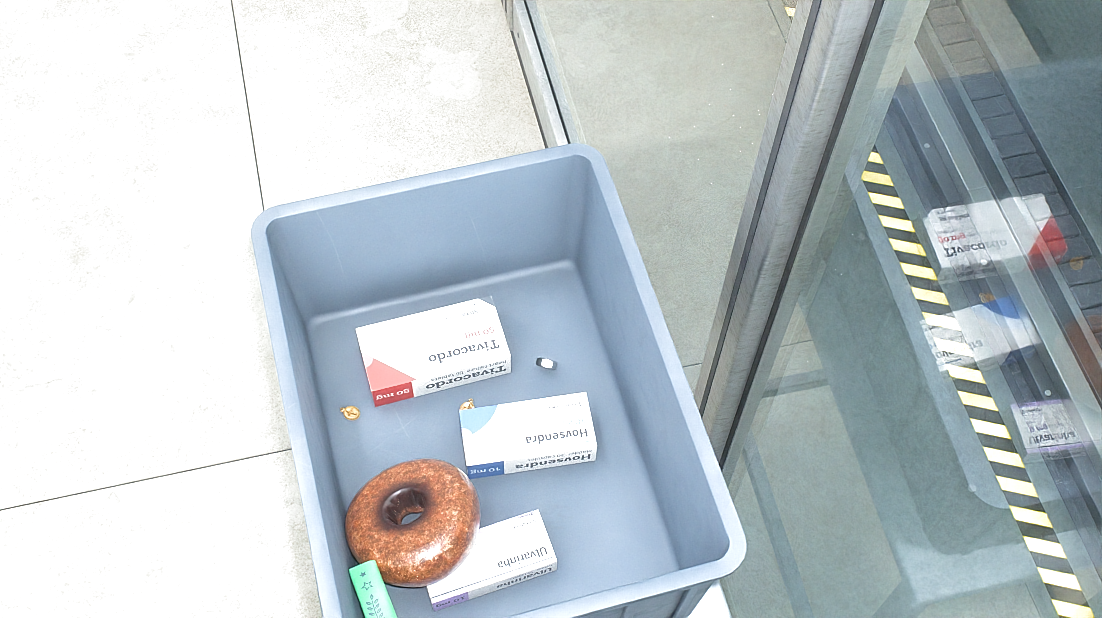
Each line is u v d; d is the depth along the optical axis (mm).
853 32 692
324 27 2014
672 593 854
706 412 1143
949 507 1514
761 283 919
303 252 1015
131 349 1711
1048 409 1557
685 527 946
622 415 1052
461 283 1111
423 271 1082
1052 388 1571
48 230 1806
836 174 815
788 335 1006
